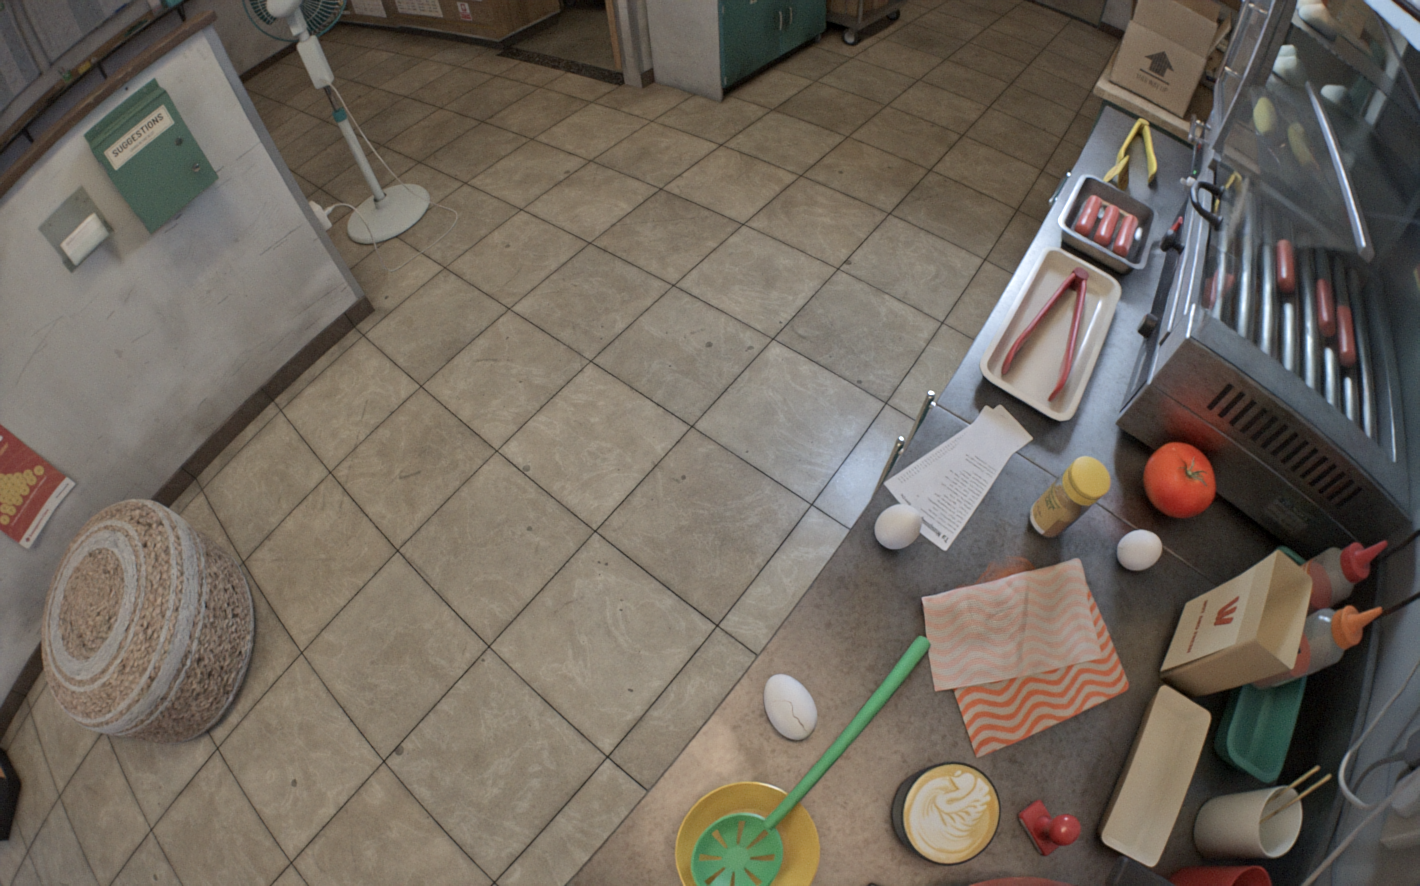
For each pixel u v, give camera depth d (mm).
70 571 1128
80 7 2184
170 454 1610
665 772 492
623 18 2464
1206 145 771
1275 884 296
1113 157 932
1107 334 709
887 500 612
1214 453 534
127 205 1140
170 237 1298
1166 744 448
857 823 456
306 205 1616
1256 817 319
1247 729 435
